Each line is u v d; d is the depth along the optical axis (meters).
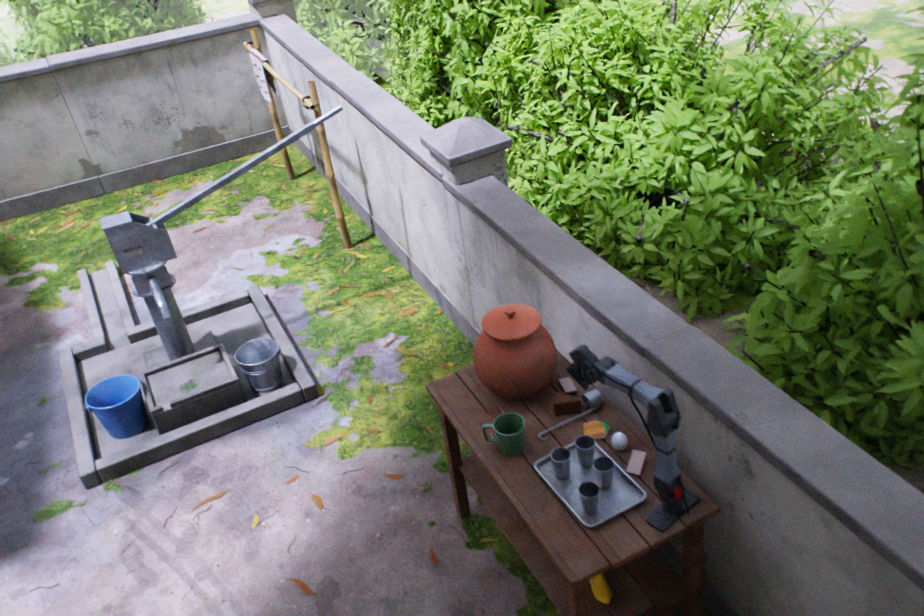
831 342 3.875
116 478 4.410
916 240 3.481
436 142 4.318
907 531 2.335
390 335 5.132
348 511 4.033
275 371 4.717
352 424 4.522
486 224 4.107
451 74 6.926
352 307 5.425
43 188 6.969
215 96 7.196
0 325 5.712
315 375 4.900
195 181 7.218
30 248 6.541
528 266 3.821
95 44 7.840
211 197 6.941
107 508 4.248
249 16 7.109
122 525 4.144
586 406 3.311
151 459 4.443
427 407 4.551
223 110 7.278
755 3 5.566
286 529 3.991
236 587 3.764
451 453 3.674
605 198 5.320
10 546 4.132
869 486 2.466
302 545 3.903
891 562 2.310
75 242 6.547
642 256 5.093
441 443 4.326
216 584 3.791
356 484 4.166
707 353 3.004
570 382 3.410
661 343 3.077
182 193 7.055
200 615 3.674
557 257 3.642
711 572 3.273
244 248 6.203
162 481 4.350
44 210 7.037
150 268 4.588
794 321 3.960
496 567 3.679
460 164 4.247
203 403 4.565
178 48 6.901
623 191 5.285
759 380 2.864
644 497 2.888
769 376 4.058
